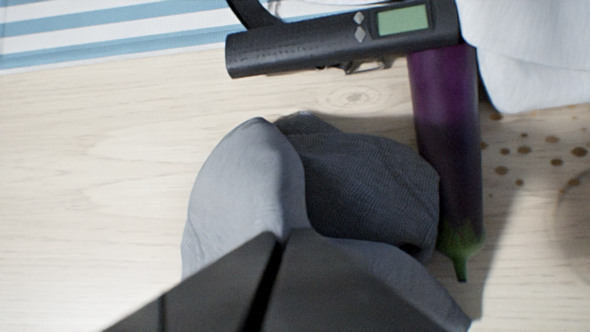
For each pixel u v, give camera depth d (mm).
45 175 340
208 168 250
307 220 150
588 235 281
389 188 264
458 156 263
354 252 154
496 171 297
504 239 287
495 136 303
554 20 274
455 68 274
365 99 321
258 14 328
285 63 289
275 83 332
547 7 269
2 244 331
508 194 293
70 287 317
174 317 61
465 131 267
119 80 350
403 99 317
